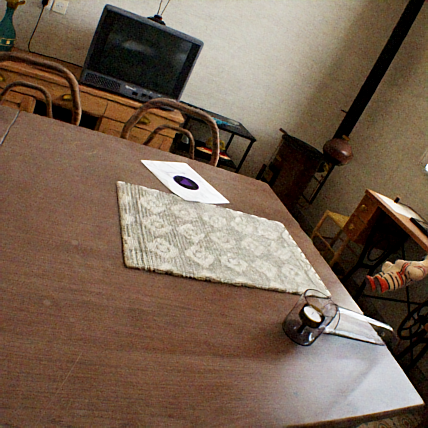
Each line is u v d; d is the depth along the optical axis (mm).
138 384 445
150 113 2090
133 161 1002
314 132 3016
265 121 2848
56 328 459
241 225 945
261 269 803
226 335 592
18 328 431
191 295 640
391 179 2442
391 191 2423
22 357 400
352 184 2769
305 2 2376
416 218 2014
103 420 382
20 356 400
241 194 1138
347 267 2639
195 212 899
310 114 2910
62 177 776
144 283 613
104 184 830
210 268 721
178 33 1885
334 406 548
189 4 2216
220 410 462
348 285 2574
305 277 863
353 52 2682
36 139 868
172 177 1020
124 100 1996
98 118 2049
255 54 2521
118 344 485
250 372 543
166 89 2036
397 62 2554
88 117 2442
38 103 2123
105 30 1768
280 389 537
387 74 2630
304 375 584
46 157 817
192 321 586
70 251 596
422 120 2282
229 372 526
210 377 504
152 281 626
